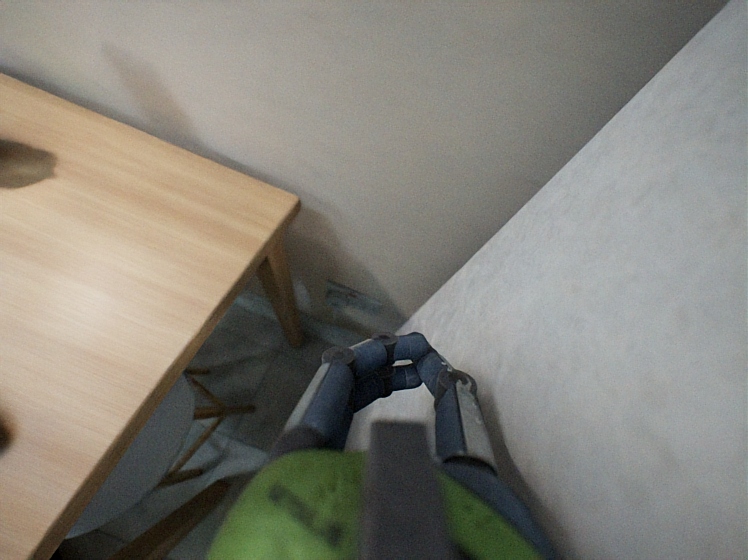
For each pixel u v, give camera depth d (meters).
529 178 0.240
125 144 0.314
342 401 0.100
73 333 0.211
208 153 0.361
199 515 0.553
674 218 0.088
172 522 0.473
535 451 0.105
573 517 0.081
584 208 0.135
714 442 0.059
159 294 0.240
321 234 0.435
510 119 0.206
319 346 0.979
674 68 0.113
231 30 0.220
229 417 0.813
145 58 0.269
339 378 0.108
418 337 0.151
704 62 0.099
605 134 0.142
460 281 0.279
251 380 0.875
